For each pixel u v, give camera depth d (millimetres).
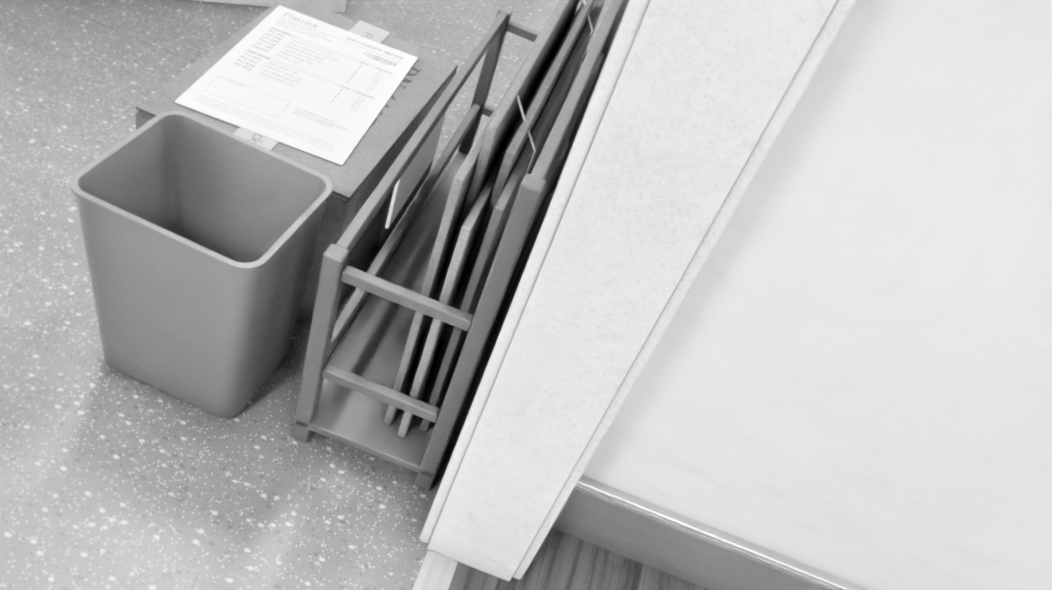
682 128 584
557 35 1052
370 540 973
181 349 958
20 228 1141
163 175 1002
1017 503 857
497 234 869
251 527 945
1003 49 598
